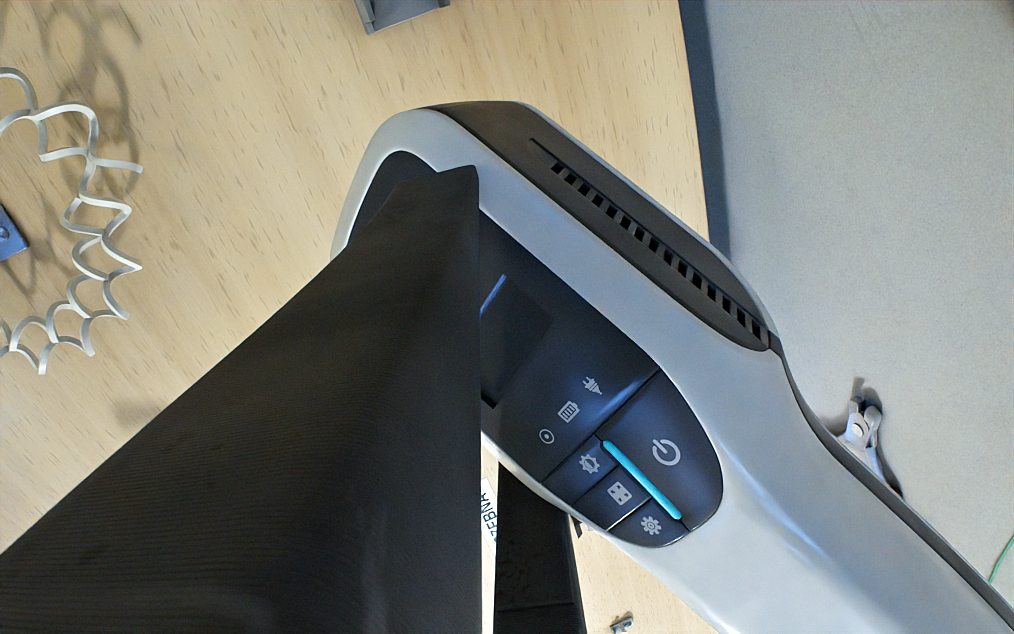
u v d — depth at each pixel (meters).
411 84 0.204
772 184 0.271
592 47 0.215
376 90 0.202
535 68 0.213
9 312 0.199
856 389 0.269
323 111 0.200
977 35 0.141
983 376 0.190
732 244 0.330
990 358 0.184
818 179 0.238
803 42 0.211
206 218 0.206
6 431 0.220
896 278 0.216
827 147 0.225
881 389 0.251
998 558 0.207
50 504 0.243
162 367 0.228
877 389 0.254
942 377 0.211
